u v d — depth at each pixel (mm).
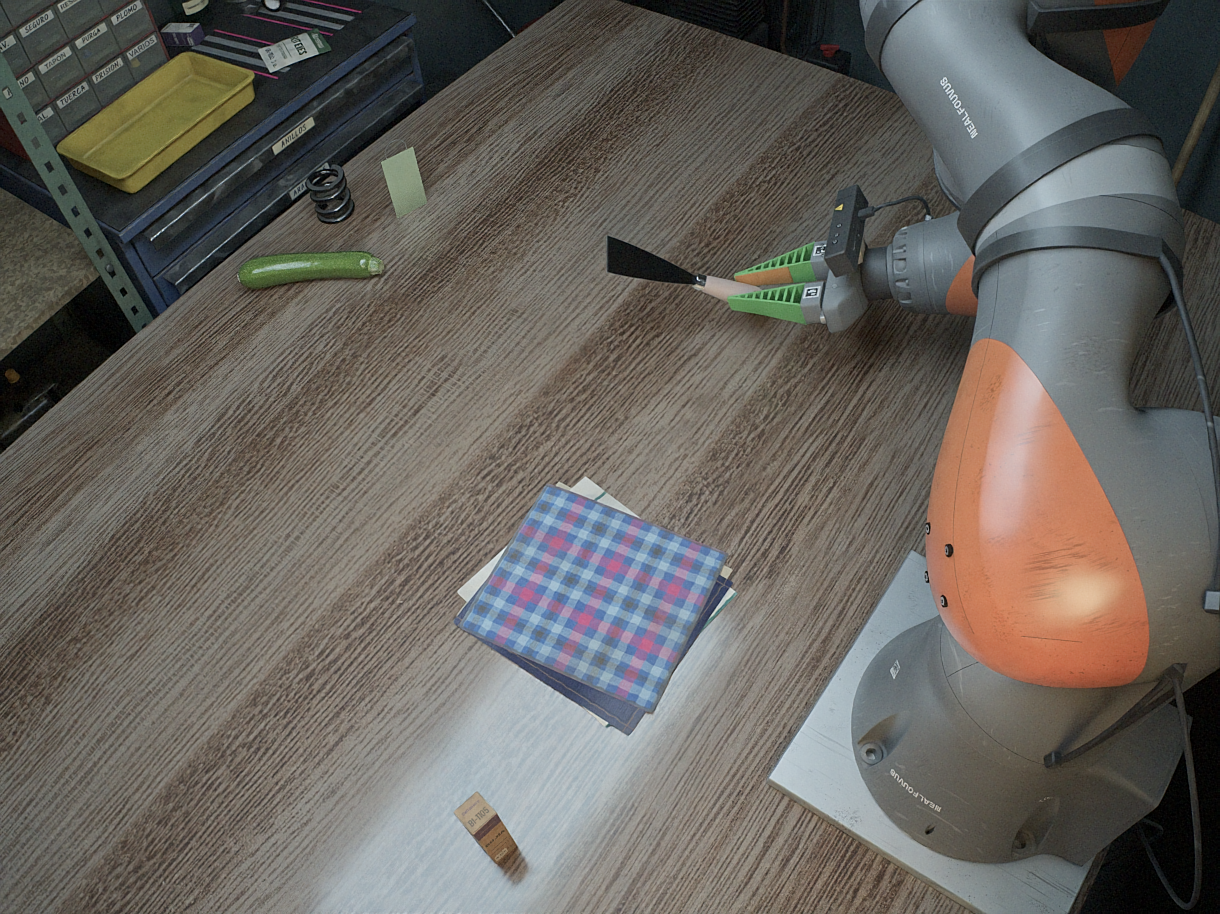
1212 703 1755
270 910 822
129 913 823
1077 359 519
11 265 1321
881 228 1272
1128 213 531
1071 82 564
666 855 834
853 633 944
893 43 629
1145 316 533
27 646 989
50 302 1266
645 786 872
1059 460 506
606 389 1141
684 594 977
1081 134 542
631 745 895
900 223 1275
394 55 1581
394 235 1323
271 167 1516
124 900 830
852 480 1047
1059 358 523
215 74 1491
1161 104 1842
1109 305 523
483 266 1275
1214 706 1751
